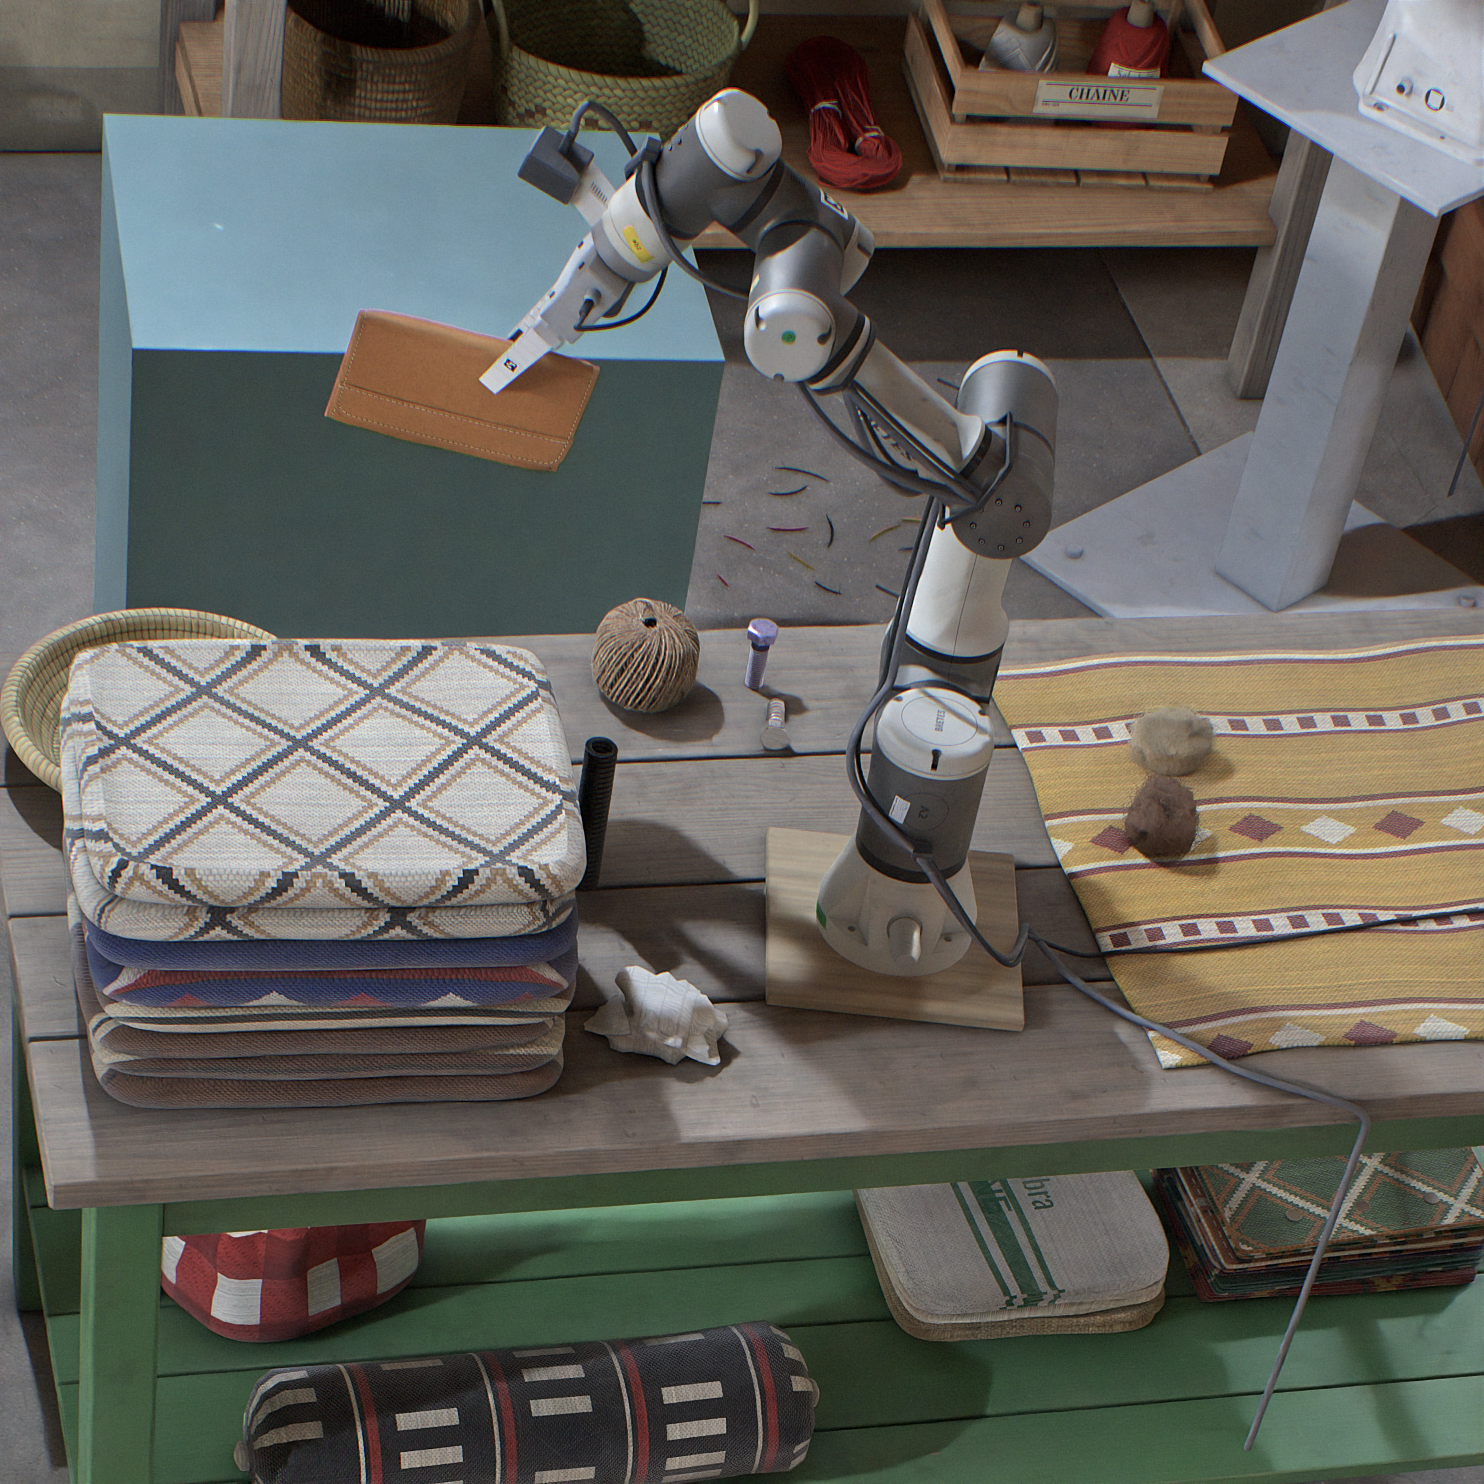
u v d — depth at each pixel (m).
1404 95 4.159
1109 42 4.803
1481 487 4.935
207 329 3.567
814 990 3.028
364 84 4.445
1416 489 4.912
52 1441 3.570
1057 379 4.960
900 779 2.937
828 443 4.795
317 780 2.770
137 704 2.796
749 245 2.772
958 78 4.675
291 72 4.486
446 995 2.783
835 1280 3.567
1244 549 4.657
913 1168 3.061
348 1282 3.397
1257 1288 3.607
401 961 2.762
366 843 2.735
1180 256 5.197
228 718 2.802
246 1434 3.245
